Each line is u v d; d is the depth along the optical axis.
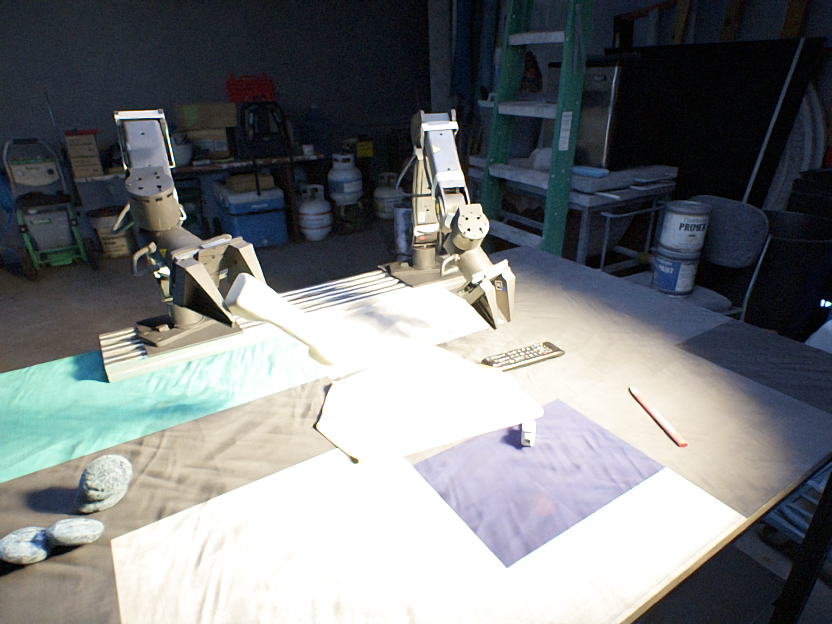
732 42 3.106
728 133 3.149
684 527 0.686
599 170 2.402
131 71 4.197
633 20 3.974
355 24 4.937
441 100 5.574
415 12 5.185
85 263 4.215
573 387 0.988
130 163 0.854
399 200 5.042
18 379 1.049
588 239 2.654
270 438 0.867
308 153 4.332
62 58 3.954
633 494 0.740
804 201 2.688
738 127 3.098
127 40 4.113
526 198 2.765
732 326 1.204
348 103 5.173
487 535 0.680
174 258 0.700
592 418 0.900
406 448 0.836
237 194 4.177
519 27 2.499
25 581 0.631
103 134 4.253
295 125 4.992
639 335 1.172
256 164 4.135
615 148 2.474
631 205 2.661
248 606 0.596
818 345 1.731
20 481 0.786
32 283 3.832
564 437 0.856
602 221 2.619
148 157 0.869
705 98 3.259
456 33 5.287
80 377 1.051
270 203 4.300
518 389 0.981
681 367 1.046
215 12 4.340
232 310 0.709
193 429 0.892
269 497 0.747
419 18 5.227
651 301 1.338
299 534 0.687
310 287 1.357
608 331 1.192
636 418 0.898
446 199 1.069
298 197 4.764
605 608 0.586
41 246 3.818
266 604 0.598
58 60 3.947
